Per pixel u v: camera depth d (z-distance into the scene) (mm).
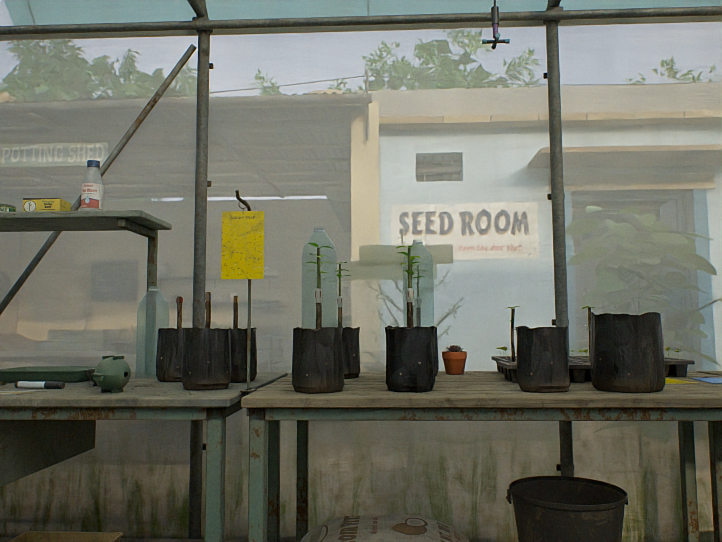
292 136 2277
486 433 2150
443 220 2221
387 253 2220
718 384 1575
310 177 2258
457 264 2203
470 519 2128
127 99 2319
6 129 2330
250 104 2298
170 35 2337
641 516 2103
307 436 2034
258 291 2228
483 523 2125
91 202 1845
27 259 2277
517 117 2247
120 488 2192
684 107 2219
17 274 2273
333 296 2215
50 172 2304
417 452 2153
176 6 2290
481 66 2271
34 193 2299
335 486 2157
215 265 2249
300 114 2284
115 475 2196
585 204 2206
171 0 2279
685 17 2253
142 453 2199
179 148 2295
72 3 2291
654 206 2191
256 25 2249
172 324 2236
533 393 1392
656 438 2123
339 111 2276
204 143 2253
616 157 2215
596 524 1447
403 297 2203
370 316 2204
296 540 2000
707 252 2168
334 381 1424
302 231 2241
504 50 2272
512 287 2190
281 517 2157
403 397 1328
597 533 1448
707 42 2239
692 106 2218
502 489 2132
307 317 2212
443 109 2261
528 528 1516
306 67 2300
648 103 2227
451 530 1714
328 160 2260
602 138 2224
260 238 1437
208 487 1348
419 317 1911
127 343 2235
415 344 1428
